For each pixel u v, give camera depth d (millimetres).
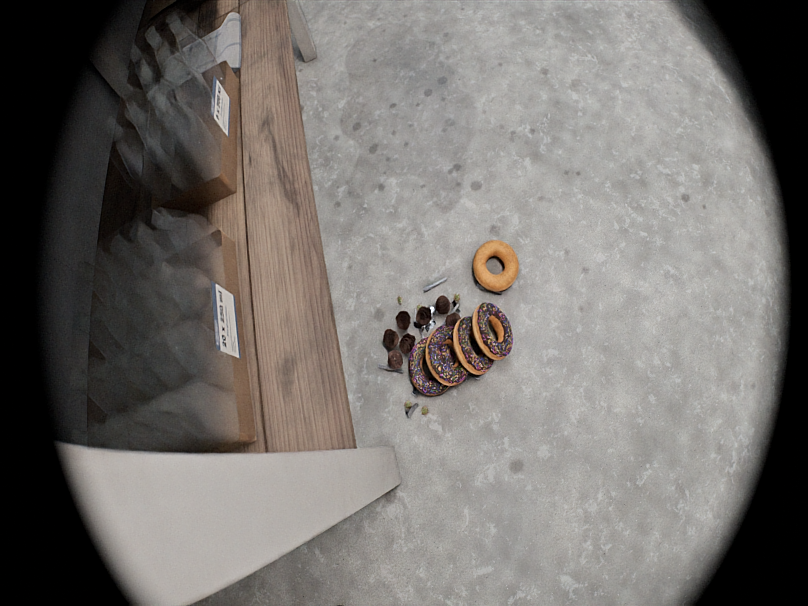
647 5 957
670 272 717
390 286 816
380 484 531
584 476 635
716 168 766
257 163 706
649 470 616
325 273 612
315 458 332
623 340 695
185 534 154
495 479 661
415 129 940
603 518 607
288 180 678
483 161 875
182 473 165
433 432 706
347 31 1113
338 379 543
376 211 883
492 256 785
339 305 823
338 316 815
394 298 806
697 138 798
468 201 848
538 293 754
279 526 238
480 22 1027
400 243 845
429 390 701
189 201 670
